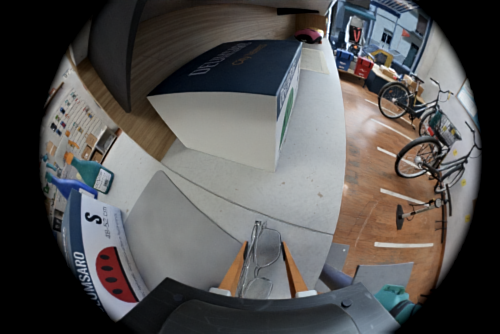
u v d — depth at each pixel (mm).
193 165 236
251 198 197
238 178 216
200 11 161
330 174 204
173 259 142
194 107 131
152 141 215
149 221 176
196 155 248
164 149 252
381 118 1424
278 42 195
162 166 242
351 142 1249
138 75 134
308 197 189
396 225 708
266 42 199
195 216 183
